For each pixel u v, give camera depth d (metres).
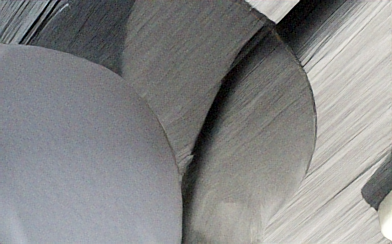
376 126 0.127
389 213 0.128
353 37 0.119
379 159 0.130
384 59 0.120
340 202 0.137
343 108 0.126
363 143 0.129
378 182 0.133
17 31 0.129
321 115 0.128
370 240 0.140
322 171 0.134
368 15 0.117
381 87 0.123
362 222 0.138
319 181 0.135
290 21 0.145
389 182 0.133
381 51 0.120
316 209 0.138
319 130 0.129
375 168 0.132
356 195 0.135
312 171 0.134
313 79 0.124
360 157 0.131
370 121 0.127
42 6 0.125
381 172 0.132
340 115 0.127
